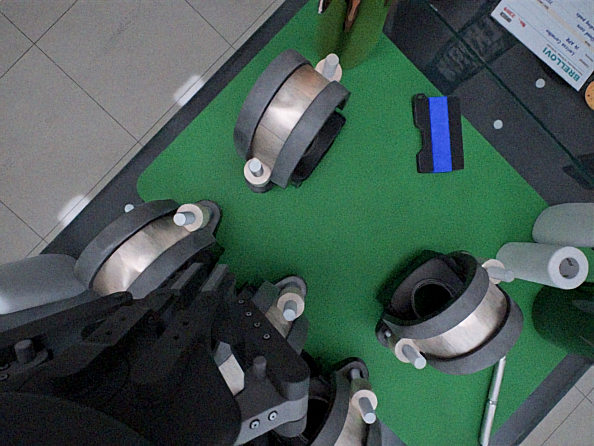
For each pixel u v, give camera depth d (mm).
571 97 397
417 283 326
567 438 1508
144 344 117
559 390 407
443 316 250
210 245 288
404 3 382
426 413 383
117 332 114
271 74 234
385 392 379
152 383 90
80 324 130
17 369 111
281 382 103
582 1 383
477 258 312
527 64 393
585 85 398
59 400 64
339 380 301
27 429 57
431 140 365
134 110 1348
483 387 387
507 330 251
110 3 1331
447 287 325
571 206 349
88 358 97
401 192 374
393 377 380
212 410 91
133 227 240
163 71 1351
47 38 1320
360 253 373
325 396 319
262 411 99
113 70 1339
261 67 360
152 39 1345
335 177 369
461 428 386
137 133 1352
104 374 102
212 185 361
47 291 293
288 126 241
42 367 104
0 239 1331
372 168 371
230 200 362
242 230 364
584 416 1510
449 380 384
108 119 1343
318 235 369
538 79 394
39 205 1336
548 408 402
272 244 367
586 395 1507
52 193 1338
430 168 366
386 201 373
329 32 306
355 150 369
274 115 241
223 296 162
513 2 378
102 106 1340
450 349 262
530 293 387
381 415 380
